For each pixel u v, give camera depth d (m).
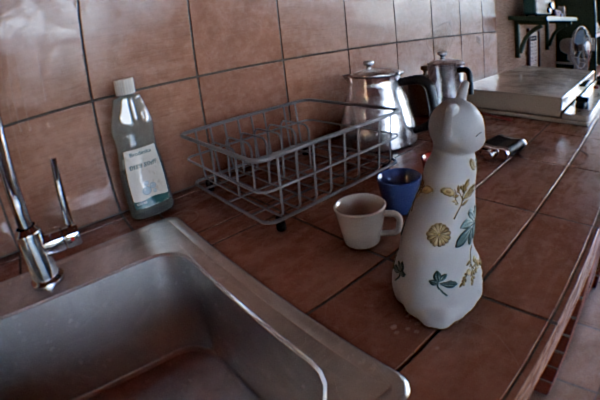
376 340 0.311
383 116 0.610
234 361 0.437
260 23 0.748
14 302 0.345
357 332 0.323
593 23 2.112
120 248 0.483
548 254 0.390
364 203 0.485
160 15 0.600
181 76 0.649
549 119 0.883
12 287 0.374
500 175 0.617
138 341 0.447
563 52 2.119
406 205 0.514
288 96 0.827
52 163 0.395
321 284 0.398
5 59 0.426
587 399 0.901
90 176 0.554
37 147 0.483
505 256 0.403
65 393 0.362
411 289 0.319
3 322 0.314
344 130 0.552
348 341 0.313
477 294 0.332
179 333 0.491
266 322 0.341
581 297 0.843
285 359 0.323
